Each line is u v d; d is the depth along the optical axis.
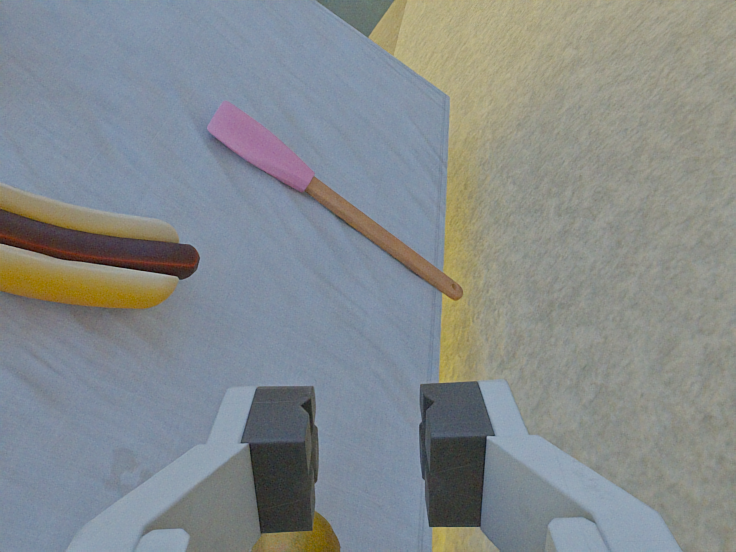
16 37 0.447
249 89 0.580
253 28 0.642
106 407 0.341
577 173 0.603
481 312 0.629
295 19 0.706
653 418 0.383
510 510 0.084
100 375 0.348
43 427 0.316
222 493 0.081
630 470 0.378
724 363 0.359
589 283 0.503
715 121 0.469
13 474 0.296
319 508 0.384
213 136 0.514
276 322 0.445
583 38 0.744
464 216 0.784
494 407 0.092
